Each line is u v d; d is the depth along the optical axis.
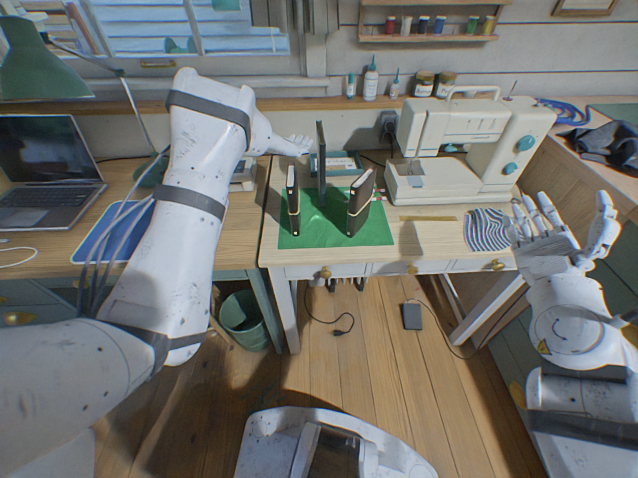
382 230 0.770
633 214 0.610
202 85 0.345
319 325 1.361
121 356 0.226
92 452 1.011
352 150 1.073
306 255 0.709
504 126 0.694
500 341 1.110
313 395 1.149
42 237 0.753
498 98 0.731
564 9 0.827
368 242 0.739
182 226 0.318
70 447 0.927
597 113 0.926
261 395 1.149
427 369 1.219
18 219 0.784
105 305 0.293
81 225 0.785
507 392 1.157
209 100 0.338
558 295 0.319
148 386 1.173
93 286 0.306
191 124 0.334
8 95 0.509
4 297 0.792
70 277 0.737
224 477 0.972
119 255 0.705
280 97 0.972
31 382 0.159
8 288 0.760
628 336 0.631
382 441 0.778
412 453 0.720
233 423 1.082
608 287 0.691
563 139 0.802
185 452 1.020
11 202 0.835
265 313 0.954
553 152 0.805
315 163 0.997
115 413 1.105
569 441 0.249
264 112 0.948
